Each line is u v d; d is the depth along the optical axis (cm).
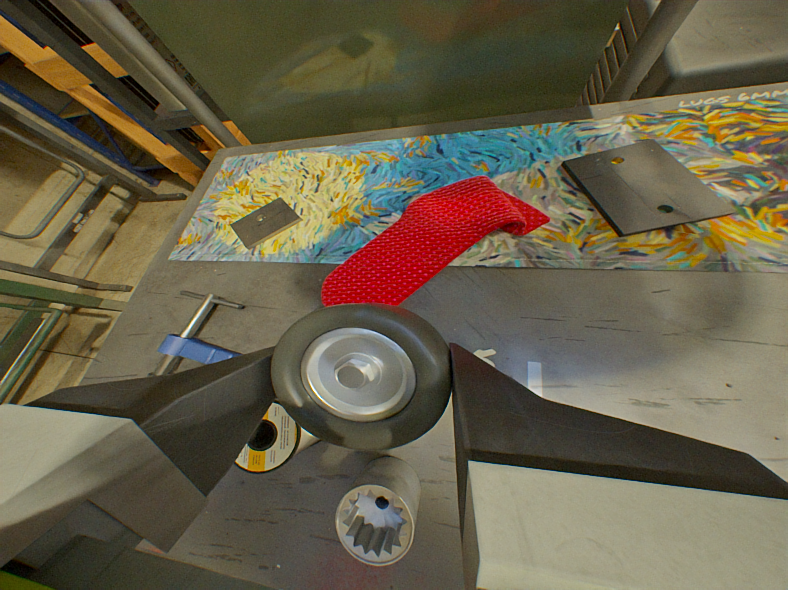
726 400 15.9
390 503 15.4
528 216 23.3
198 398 6.0
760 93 23.9
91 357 141.1
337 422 7.9
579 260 21.2
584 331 19.2
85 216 151.1
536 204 24.1
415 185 28.4
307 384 8.4
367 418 7.8
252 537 18.5
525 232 22.8
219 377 6.7
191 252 31.9
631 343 18.2
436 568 15.8
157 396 5.7
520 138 27.8
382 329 7.1
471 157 28.3
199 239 32.5
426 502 17.1
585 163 24.0
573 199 23.6
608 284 20.1
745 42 31.4
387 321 7.1
